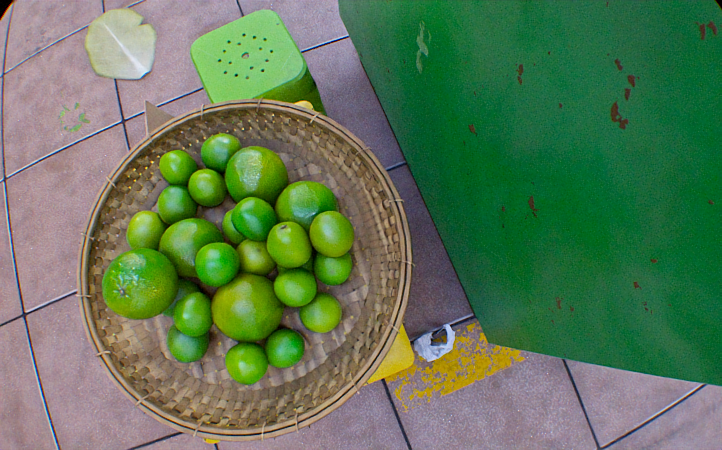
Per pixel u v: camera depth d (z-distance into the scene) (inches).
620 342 9.26
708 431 22.82
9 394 23.31
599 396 23.49
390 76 19.78
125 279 12.55
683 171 5.81
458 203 17.29
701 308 6.34
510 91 10.00
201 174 16.02
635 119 6.41
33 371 23.68
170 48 28.46
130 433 23.04
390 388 23.69
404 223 15.57
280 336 15.00
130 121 27.23
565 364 24.00
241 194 15.35
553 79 8.16
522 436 23.08
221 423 14.73
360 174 17.14
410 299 24.74
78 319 24.43
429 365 23.95
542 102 8.88
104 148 26.82
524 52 8.73
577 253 9.86
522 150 10.60
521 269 13.56
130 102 27.56
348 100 27.45
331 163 17.77
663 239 6.79
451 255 21.56
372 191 17.01
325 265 15.13
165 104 27.58
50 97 27.79
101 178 26.36
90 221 15.64
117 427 23.09
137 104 27.52
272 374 16.21
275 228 14.06
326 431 23.17
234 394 15.91
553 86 8.26
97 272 15.94
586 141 7.94
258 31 21.41
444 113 14.92
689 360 7.01
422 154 19.68
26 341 24.08
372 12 18.32
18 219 25.80
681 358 7.23
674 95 5.42
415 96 17.34
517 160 11.07
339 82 27.74
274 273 17.04
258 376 14.21
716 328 6.09
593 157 7.92
